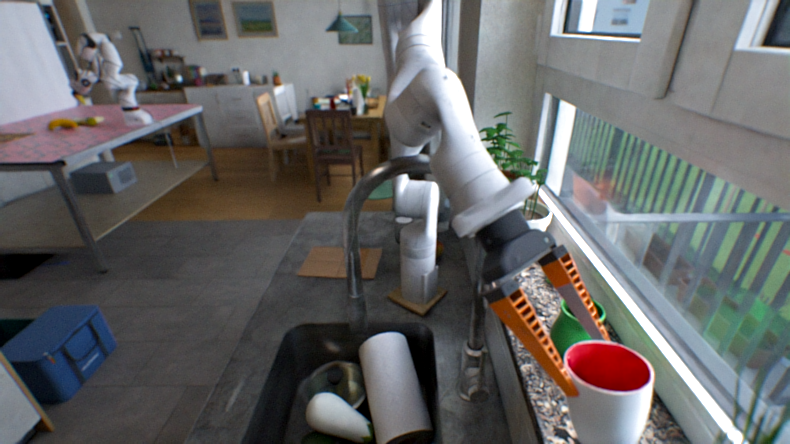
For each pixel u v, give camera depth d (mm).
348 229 585
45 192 3492
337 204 3743
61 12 5030
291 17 5062
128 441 1623
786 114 340
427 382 1000
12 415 1496
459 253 1245
